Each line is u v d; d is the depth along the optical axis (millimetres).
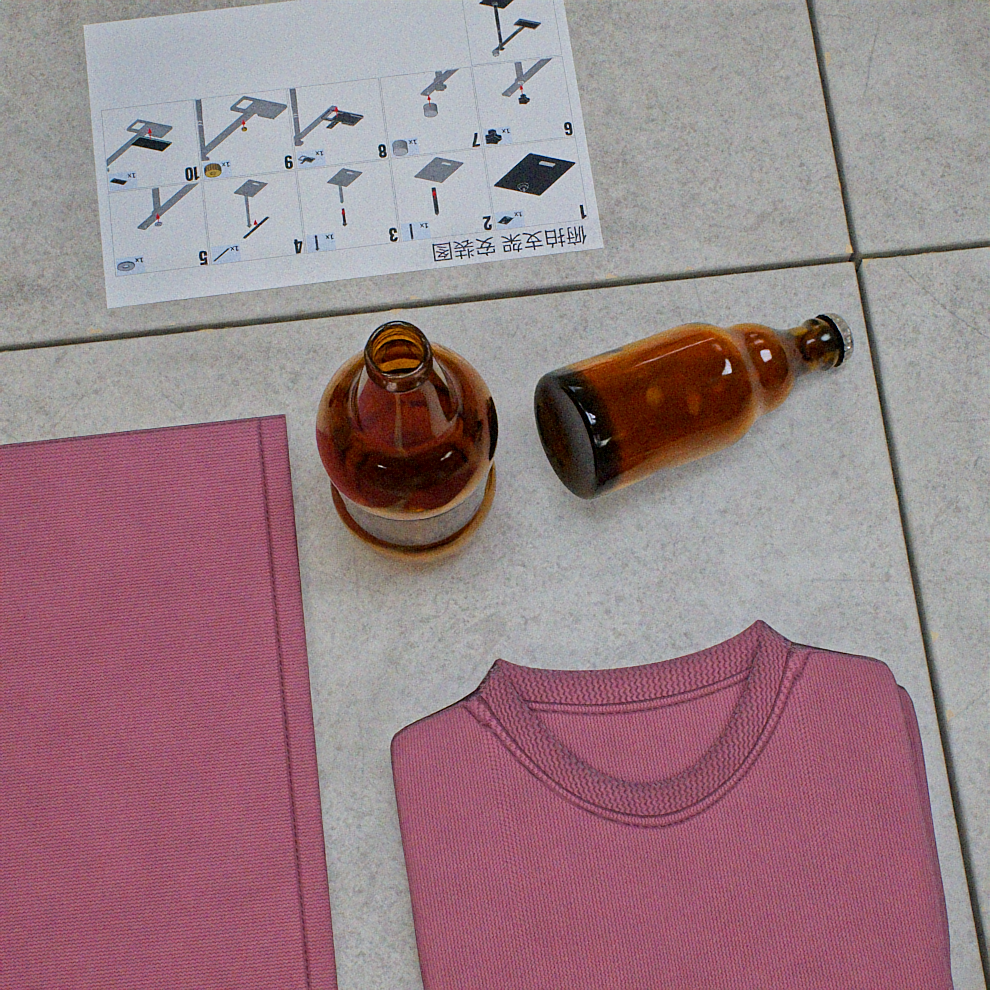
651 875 1018
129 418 1124
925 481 1116
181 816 1056
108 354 1135
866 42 1195
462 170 1169
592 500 1112
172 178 1166
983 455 1120
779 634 1066
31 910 1041
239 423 1120
